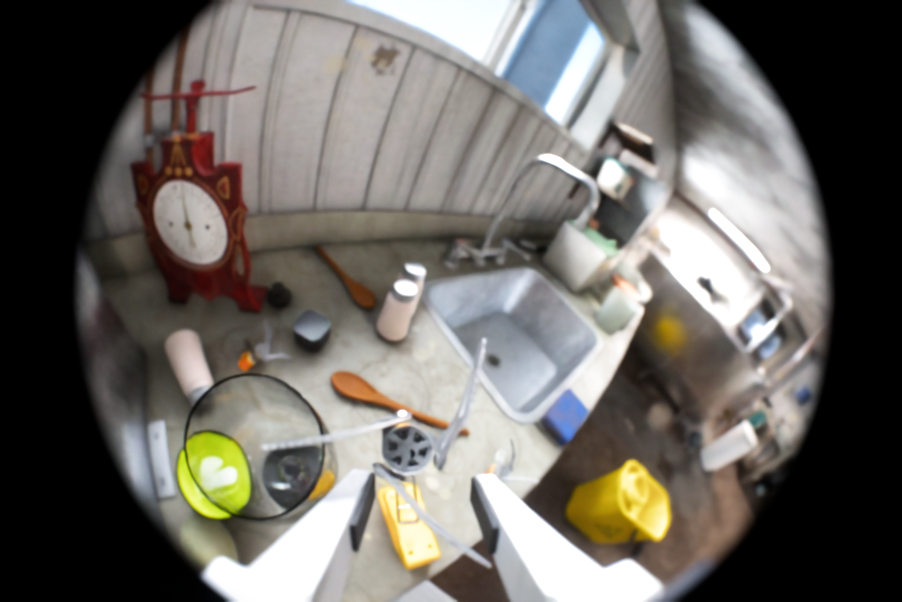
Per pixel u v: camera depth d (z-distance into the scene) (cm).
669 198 328.4
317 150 38.4
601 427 156.4
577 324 76.3
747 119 50.5
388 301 37.4
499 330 87.1
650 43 50.4
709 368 146.8
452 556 19.7
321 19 20.1
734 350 127.2
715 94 57.9
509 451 34.1
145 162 11.9
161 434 13.6
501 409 39.6
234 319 30.6
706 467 145.4
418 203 63.8
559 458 126.5
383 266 55.7
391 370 37.7
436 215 68.0
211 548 7.4
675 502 112.2
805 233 57.5
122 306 18.2
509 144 64.9
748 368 114.9
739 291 250.6
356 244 57.7
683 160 178.9
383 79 34.7
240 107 23.5
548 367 82.4
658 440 163.9
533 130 65.1
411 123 45.3
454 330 78.5
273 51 20.1
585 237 78.7
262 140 30.1
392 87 36.9
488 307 85.8
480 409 38.4
